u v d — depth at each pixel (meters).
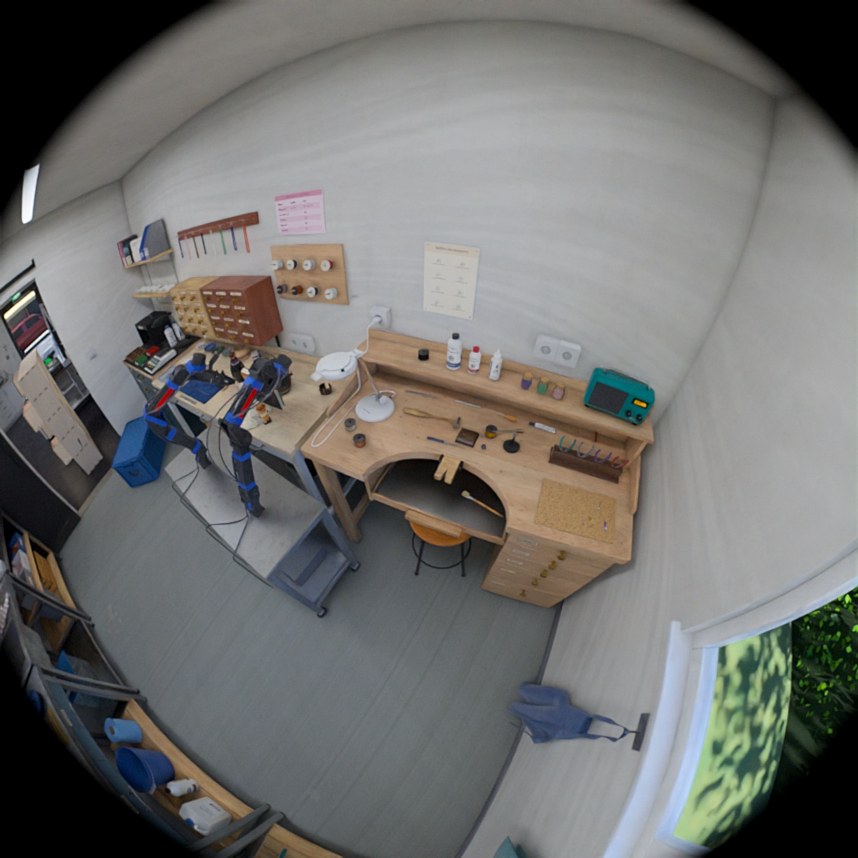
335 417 1.309
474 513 1.248
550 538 0.978
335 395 1.512
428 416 1.323
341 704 1.167
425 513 1.196
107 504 1.696
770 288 0.473
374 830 0.613
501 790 0.789
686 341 0.903
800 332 0.370
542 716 0.839
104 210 1.001
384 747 1.018
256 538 1.040
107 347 1.613
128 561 1.432
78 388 2.385
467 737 1.087
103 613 1.076
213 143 0.806
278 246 1.194
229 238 1.243
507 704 1.223
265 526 1.080
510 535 1.084
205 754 0.714
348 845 0.503
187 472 1.203
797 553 0.292
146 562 1.478
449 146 0.736
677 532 0.773
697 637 0.507
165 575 1.460
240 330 1.448
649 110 0.428
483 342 1.257
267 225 1.138
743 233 0.550
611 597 1.039
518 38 0.372
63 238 0.756
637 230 0.733
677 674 0.467
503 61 0.455
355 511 1.779
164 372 1.622
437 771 0.934
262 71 0.499
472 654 1.431
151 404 0.871
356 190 0.935
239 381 1.476
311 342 1.567
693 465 0.801
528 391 1.196
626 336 1.001
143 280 1.743
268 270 1.336
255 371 0.920
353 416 1.318
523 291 1.043
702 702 0.367
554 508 1.054
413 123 0.695
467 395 1.448
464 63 0.487
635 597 0.859
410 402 1.395
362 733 1.063
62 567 1.130
